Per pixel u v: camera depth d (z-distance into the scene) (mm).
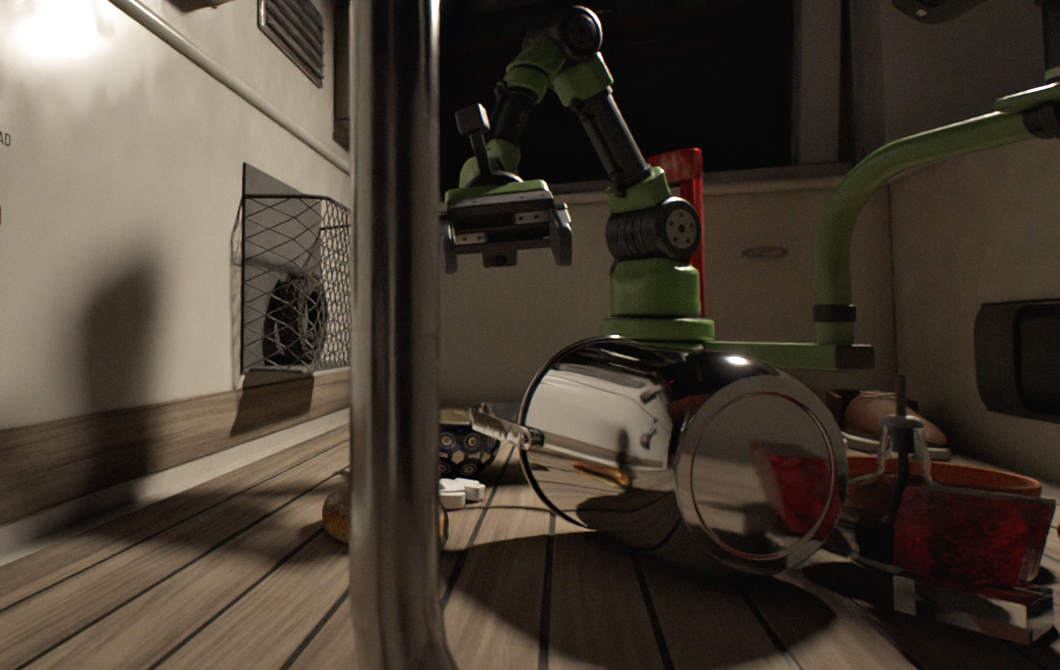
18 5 510
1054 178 773
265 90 933
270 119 948
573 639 348
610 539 519
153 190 674
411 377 183
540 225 667
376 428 185
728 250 1259
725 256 1260
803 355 675
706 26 2149
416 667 178
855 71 1368
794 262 1215
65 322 552
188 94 740
